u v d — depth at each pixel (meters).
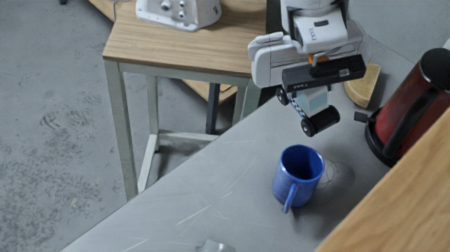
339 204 0.836
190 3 1.054
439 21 1.595
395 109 0.857
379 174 0.890
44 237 1.671
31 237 1.667
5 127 1.985
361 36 0.687
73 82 2.200
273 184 0.823
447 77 0.763
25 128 1.991
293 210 0.819
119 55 1.012
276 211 0.815
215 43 1.070
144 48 1.035
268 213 0.810
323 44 0.610
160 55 1.025
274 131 0.939
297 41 0.657
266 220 0.801
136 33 1.068
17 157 1.889
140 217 0.782
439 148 0.264
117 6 2.277
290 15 0.629
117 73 1.050
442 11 1.569
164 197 0.812
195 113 2.140
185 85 2.257
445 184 0.248
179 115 2.123
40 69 2.238
